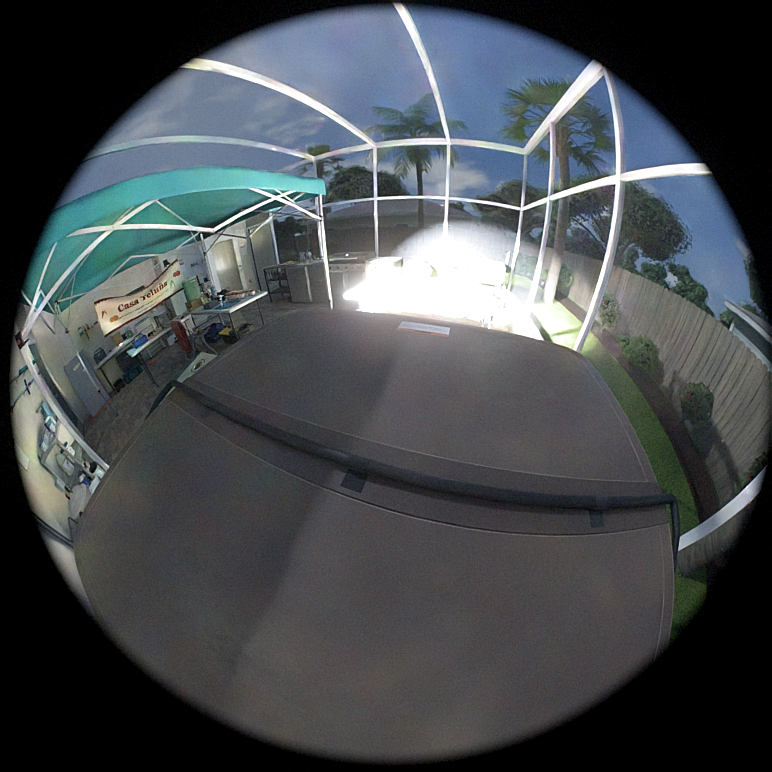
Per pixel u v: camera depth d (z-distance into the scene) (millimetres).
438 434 538
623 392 2011
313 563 297
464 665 139
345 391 671
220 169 686
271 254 5388
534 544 300
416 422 571
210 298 2743
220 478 408
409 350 880
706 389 781
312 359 826
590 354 2804
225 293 2804
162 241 1747
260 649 138
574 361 859
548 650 116
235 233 3746
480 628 194
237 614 182
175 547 242
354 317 1188
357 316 1200
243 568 262
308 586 261
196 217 1815
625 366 2560
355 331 1031
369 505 394
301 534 338
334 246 11116
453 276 3317
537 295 5564
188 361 2676
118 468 330
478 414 592
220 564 253
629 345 2408
